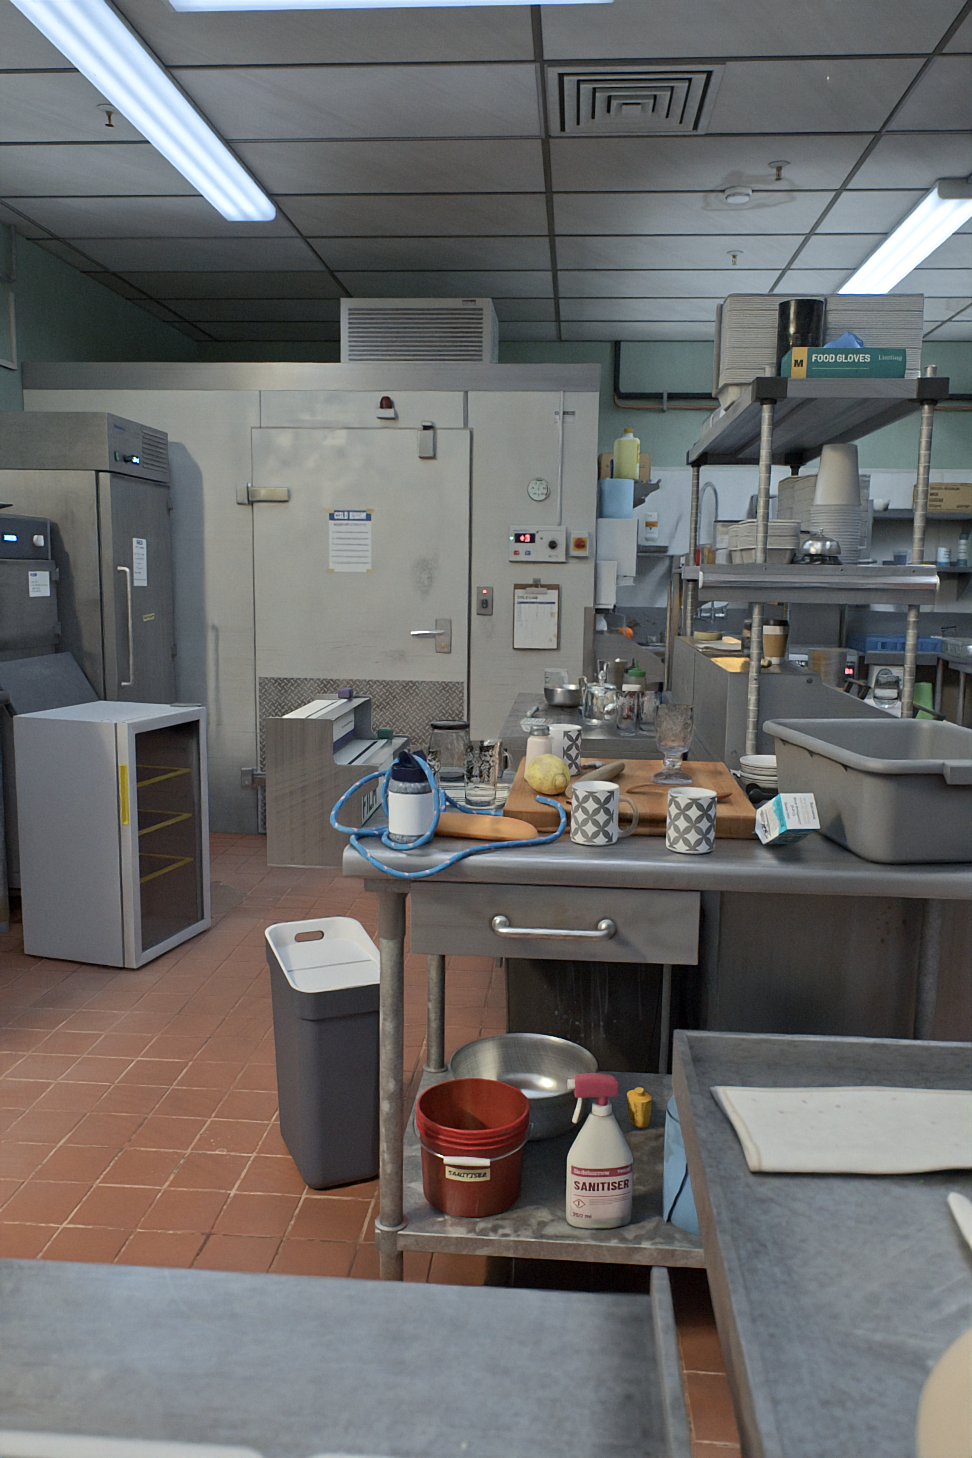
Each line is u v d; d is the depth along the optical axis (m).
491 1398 0.684
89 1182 2.469
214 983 3.658
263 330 7.514
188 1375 0.700
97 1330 0.739
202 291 6.470
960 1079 1.150
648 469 6.627
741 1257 0.845
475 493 5.385
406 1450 0.643
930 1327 0.769
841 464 2.566
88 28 3.163
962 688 6.885
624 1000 2.762
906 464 7.698
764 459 2.378
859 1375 0.722
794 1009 2.520
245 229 5.268
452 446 5.327
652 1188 2.043
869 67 3.493
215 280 6.218
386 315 5.536
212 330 7.540
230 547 5.510
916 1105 1.074
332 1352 0.722
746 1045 1.178
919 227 4.849
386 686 5.518
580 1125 2.272
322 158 4.343
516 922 1.774
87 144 4.224
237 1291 0.781
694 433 7.771
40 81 3.689
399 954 1.836
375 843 1.816
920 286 6.118
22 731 3.738
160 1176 2.499
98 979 3.680
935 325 7.063
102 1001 3.493
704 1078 1.143
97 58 3.350
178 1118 2.761
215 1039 3.224
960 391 7.603
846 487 2.568
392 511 5.393
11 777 4.120
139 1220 2.329
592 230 5.205
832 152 4.199
